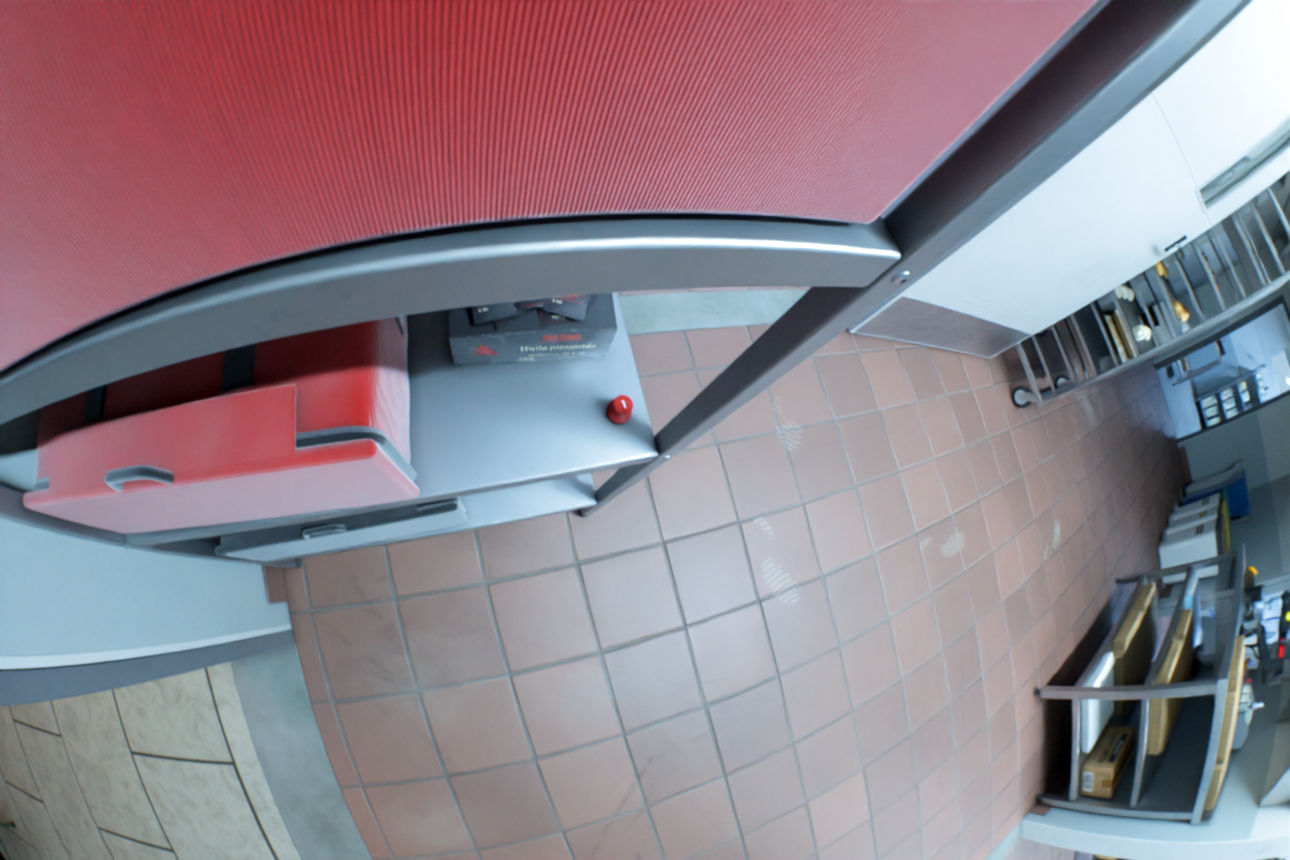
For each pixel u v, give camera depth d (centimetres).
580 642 95.2
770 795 94.1
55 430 16.9
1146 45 5.2
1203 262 75.8
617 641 97.6
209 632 46.2
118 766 40.3
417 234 11.9
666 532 108.7
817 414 132.5
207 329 10.2
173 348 10.0
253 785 58.9
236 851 48.4
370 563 86.7
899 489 134.4
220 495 25.4
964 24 7.3
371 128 7.5
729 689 101.0
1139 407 257.7
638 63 8.1
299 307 11.4
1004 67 8.6
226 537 47.9
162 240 6.7
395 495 38.0
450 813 73.5
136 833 32.9
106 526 24.1
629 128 10.0
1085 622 153.2
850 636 114.3
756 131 11.0
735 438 122.0
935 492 139.3
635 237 14.0
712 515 113.4
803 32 7.8
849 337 146.9
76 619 19.2
